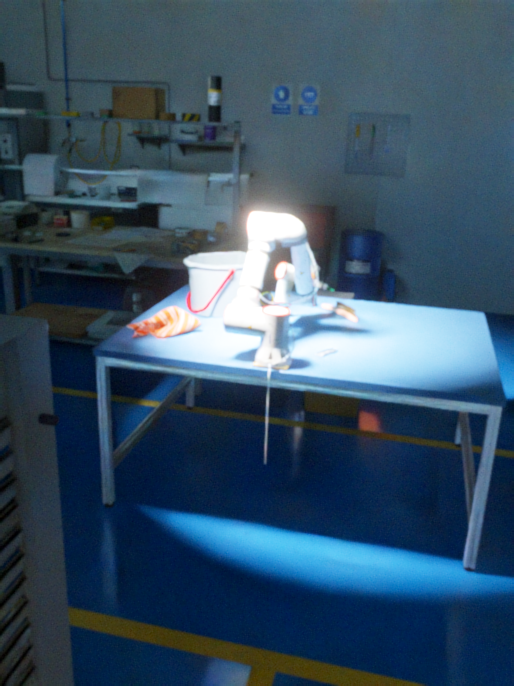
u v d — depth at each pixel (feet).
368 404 13.925
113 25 20.982
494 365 9.070
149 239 14.756
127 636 7.579
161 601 8.139
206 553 9.052
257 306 8.769
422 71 19.236
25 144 21.628
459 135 19.526
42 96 22.287
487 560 9.121
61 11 21.060
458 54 18.874
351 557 9.079
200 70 20.759
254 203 20.572
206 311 10.717
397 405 13.928
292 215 19.291
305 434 12.519
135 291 17.311
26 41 21.832
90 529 9.474
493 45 18.592
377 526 9.788
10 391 3.139
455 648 7.582
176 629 7.710
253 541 9.342
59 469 11.005
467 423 11.543
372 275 20.105
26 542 3.421
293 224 8.956
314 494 10.553
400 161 20.109
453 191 20.050
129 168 21.491
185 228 15.457
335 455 11.787
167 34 20.663
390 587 8.528
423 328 10.556
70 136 22.338
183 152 21.620
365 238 19.641
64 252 13.736
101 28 21.103
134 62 21.183
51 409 3.462
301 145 20.720
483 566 8.995
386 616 8.030
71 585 8.354
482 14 18.423
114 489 10.487
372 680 7.109
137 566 8.745
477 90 19.042
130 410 13.245
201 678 7.057
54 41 21.604
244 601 8.190
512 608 8.239
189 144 21.575
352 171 20.544
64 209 20.979
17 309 17.366
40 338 3.280
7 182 20.927
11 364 3.101
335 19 19.369
